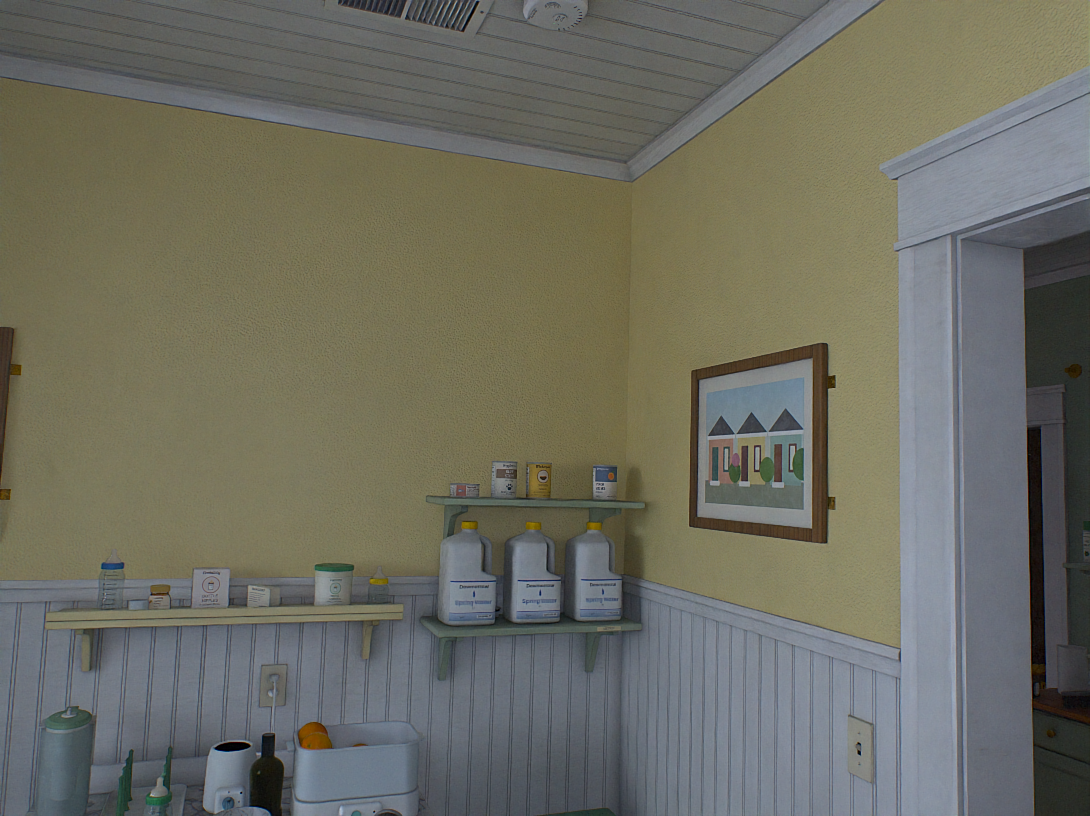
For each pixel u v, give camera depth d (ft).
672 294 8.324
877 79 5.744
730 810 6.867
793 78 6.649
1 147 7.238
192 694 7.450
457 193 8.640
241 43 6.900
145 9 6.432
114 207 7.513
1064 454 12.828
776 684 6.396
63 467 7.228
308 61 7.168
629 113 7.987
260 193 7.960
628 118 8.097
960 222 4.893
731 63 6.979
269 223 7.969
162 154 7.684
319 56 7.076
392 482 8.198
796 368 6.332
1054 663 12.779
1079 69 4.332
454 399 8.473
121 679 7.266
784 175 6.685
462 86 7.540
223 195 7.843
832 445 5.956
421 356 8.387
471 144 8.651
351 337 8.160
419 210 8.487
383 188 8.375
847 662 5.683
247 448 7.757
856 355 5.778
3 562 7.025
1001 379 5.027
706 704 7.301
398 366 8.300
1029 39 4.625
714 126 7.752
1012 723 4.865
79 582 7.160
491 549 8.080
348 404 8.104
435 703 8.189
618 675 8.878
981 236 4.931
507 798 8.370
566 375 8.917
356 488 8.074
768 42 6.630
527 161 8.894
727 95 7.408
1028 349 13.579
